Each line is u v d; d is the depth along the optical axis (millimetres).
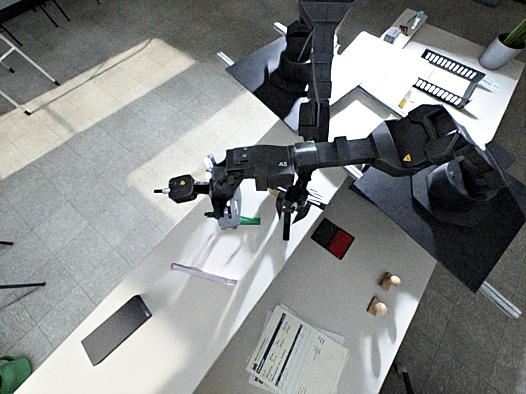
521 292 1511
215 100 2193
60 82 2279
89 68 2364
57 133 2021
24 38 2557
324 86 439
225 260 567
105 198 1768
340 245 870
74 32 2606
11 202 1750
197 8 2814
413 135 355
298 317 777
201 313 519
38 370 474
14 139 1991
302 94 763
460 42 1395
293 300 803
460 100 1193
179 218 1706
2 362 1338
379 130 374
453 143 309
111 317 495
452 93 1137
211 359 483
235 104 2173
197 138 2008
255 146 370
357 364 729
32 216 1705
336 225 916
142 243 1628
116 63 2398
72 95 2208
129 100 2186
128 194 1783
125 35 2590
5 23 2667
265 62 827
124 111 2129
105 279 1528
